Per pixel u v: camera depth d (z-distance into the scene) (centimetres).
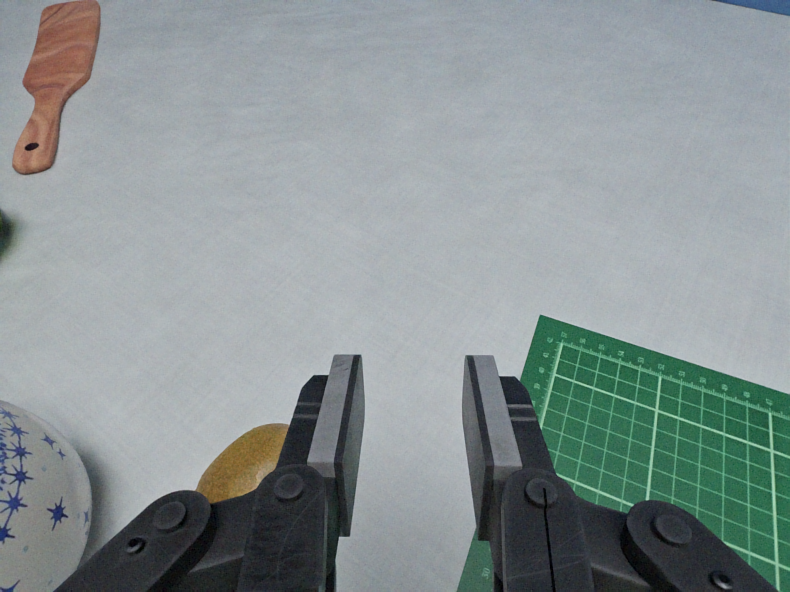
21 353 26.1
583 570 6.6
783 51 43.9
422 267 29.1
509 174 34.2
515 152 35.8
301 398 10.8
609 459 21.5
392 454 22.2
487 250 29.8
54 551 15.8
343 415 9.7
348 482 9.5
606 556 7.3
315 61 45.0
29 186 34.8
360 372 11.7
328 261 29.6
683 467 21.2
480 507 9.1
